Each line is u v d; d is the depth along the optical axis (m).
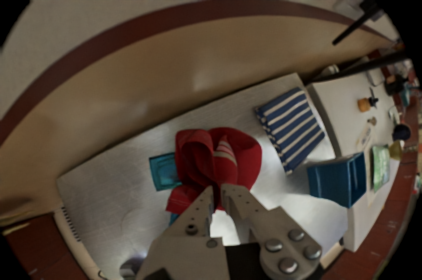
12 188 0.126
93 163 0.227
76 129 0.143
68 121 0.120
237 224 0.081
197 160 0.172
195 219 0.075
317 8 0.100
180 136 0.186
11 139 0.068
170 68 0.140
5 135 0.058
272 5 0.093
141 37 0.086
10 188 0.119
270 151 0.265
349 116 0.325
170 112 0.259
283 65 0.265
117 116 0.176
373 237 0.820
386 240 0.596
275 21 0.118
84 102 0.113
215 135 0.246
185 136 0.175
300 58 0.257
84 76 0.087
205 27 0.103
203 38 0.116
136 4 0.058
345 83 0.347
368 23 0.134
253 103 0.276
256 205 0.079
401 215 0.608
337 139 0.306
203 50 0.134
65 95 0.089
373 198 0.300
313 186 0.251
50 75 0.062
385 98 0.412
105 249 0.203
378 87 0.408
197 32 0.105
